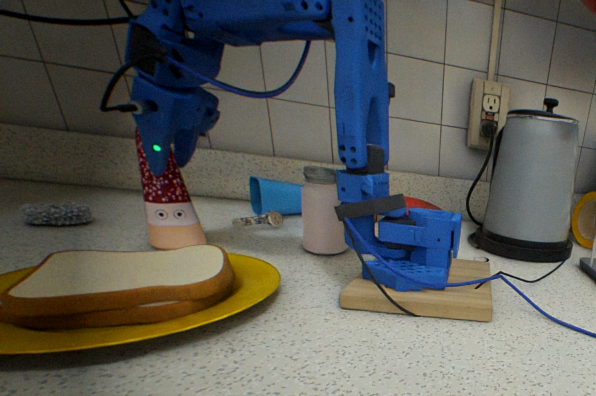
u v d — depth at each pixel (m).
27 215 0.397
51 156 0.580
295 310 0.302
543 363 0.277
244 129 0.633
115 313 0.236
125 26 0.545
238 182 0.650
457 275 0.390
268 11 0.268
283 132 0.647
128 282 0.247
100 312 0.232
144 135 0.322
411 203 0.507
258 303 0.305
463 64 0.657
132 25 0.281
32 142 0.568
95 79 0.564
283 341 0.257
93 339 0.210
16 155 0.571
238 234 0.473
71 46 0.543
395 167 0.711
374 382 0.229
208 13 0.277
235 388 0.207
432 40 0.632
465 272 0.403
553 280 0.471
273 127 0.640
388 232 0.342
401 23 0.612
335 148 0.675
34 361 0.205
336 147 0.674
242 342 0.250
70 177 0.597
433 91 0.666
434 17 0.618
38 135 0.565
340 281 0.373
